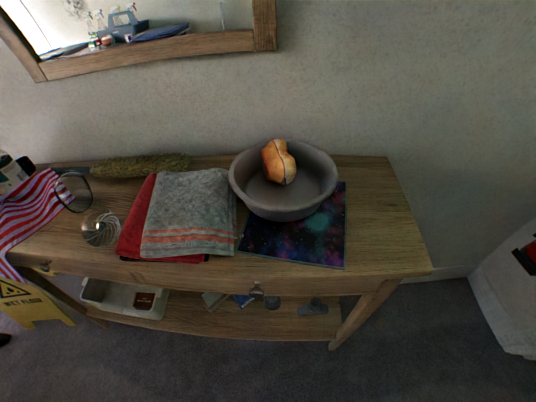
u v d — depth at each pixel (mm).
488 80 468
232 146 663
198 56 496
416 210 803
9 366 928
